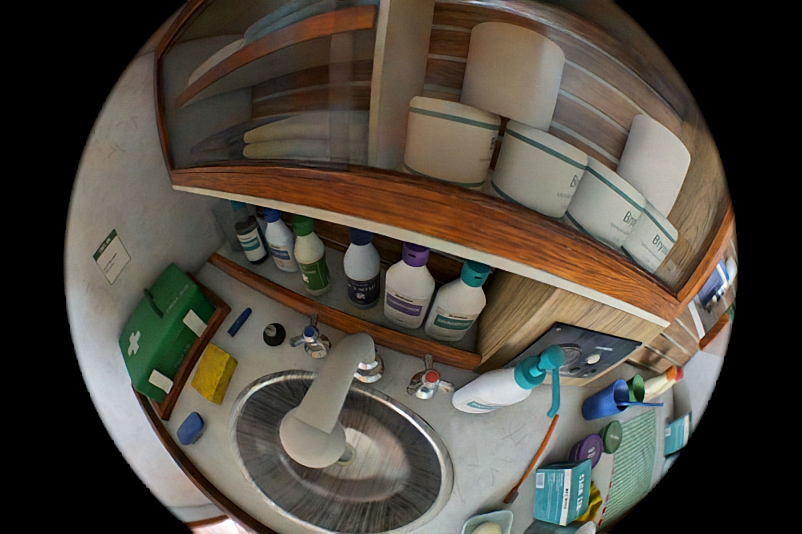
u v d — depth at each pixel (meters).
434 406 0.278
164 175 0.220
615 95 0.119
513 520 0.110
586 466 0.108
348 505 0.187
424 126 0.180
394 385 0.300
